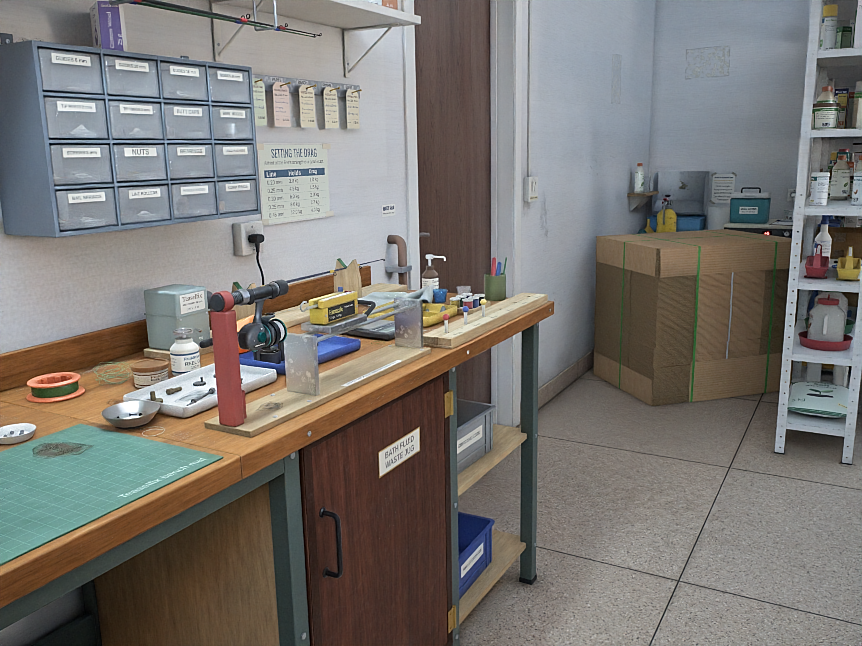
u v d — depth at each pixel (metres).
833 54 3.035
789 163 5.259
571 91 4.135
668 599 2.342
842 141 5.082
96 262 1.668
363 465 1.511
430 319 1.962
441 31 3.087
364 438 1.506
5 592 0.840
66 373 1.487
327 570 1.428
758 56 5.223
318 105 2.280
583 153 4.394
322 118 2.302
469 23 3.288
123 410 1.315
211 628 1.490
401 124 2.687
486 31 3.434
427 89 3.032
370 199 2.561
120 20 1.506
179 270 1.872
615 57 4.757
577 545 2.672
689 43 5.416
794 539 2.684
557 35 3.887
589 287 4.712
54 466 1.113
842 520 2.812
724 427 3.764
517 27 3.427
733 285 4.076
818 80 3.727
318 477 1.385
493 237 3.652
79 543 0.917
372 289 2.416
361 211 2.522
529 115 3.637
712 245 3.991
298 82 2.168
